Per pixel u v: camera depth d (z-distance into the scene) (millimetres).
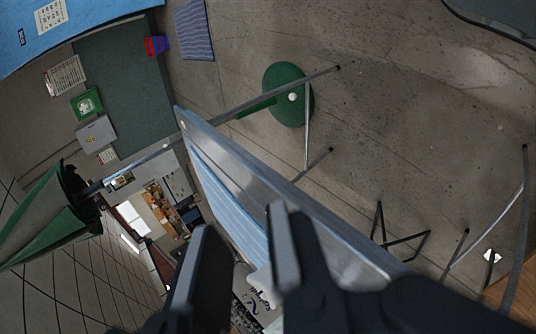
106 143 2719
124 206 6867
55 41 1200
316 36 837
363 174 1036
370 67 730
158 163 3944
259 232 379
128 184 3652
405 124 732
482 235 418
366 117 866
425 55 537
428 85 584
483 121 471
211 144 366
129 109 2866
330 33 777
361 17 635
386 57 656
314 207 254
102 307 2598
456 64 467
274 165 1718
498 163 470
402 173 844
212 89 1949
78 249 2995
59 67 1764
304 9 794
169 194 5607
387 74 690
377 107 799
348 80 842
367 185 1047
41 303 1230
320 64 909
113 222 6220
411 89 644
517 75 309
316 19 784
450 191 677
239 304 5661
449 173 655
